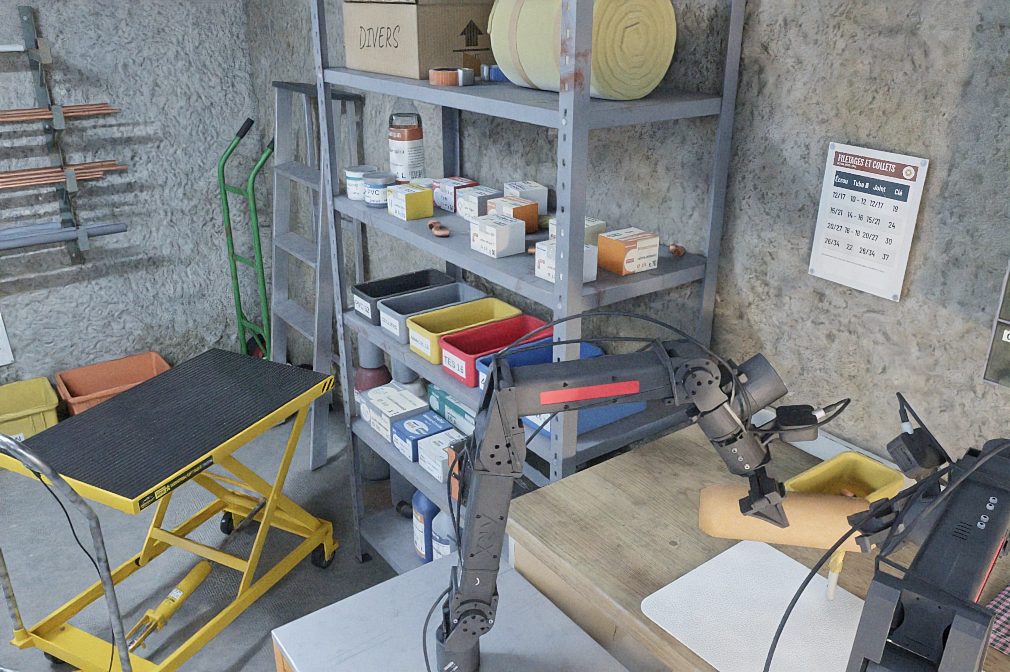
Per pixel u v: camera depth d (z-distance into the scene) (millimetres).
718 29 1560
